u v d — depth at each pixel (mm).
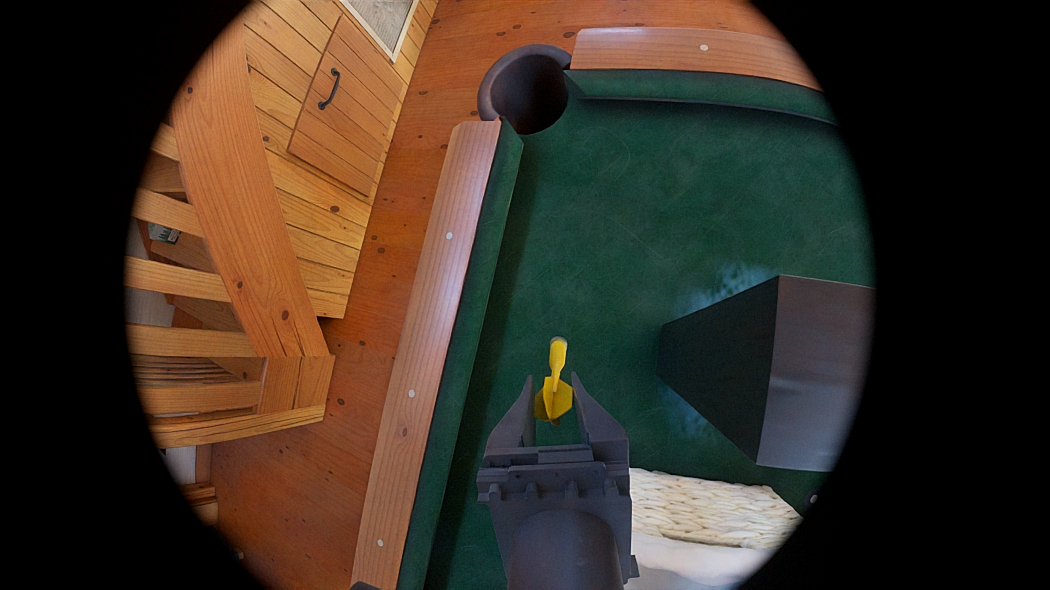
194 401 982
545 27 1454
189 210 891
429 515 450
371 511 477
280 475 1608
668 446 398
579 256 475
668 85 424
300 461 1570
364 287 1577
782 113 402
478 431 487
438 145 1553
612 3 1354
